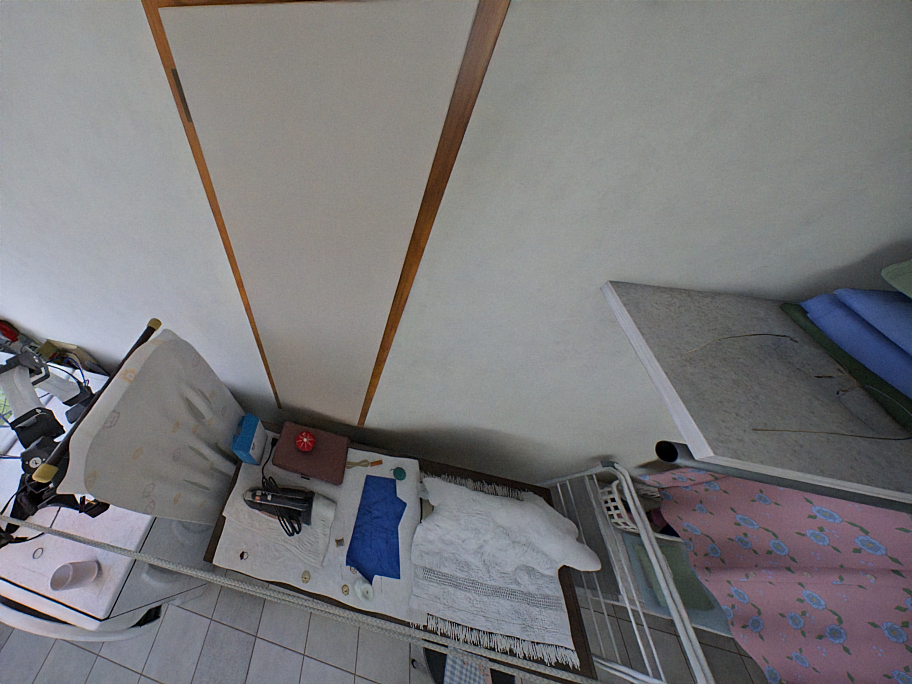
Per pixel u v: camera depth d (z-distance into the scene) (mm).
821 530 641
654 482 966
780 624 695
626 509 1072
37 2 387
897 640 550
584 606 1433
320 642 1391
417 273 588
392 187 432
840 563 612
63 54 429
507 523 865
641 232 430
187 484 1013
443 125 358
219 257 692
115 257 793
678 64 298
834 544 624
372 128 378
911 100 281
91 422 639
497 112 362
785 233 389
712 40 282
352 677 1318
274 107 387
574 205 423
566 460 1120
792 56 278
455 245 519
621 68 310
